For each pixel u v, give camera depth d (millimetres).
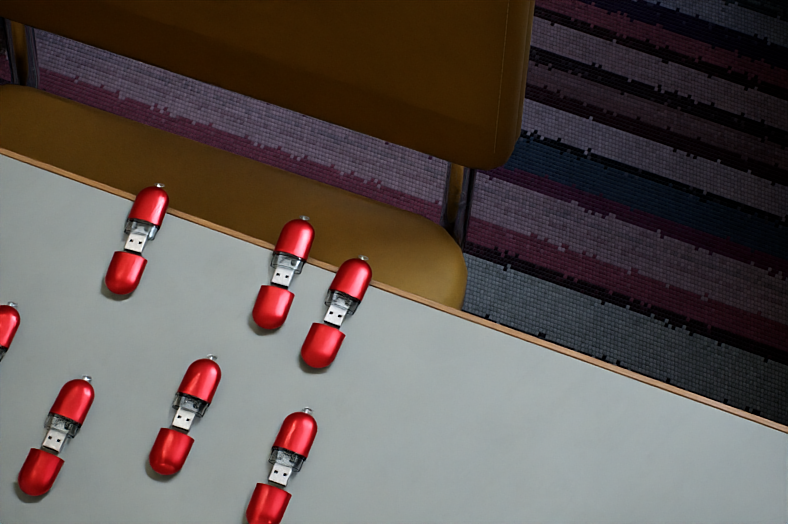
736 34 2072
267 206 1428
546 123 2016
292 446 1036
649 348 1897
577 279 1932
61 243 1100
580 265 1939
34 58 1494
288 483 1034
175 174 1440
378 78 1339
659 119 2020
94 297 1085
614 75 2045
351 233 1418
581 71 2047
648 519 1027
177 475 1036
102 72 2039
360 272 1085
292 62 1358
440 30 1282
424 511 1028
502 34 1267
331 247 1413
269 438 1046
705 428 1052
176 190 1433
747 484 1037
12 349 1069
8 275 1090
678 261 1943
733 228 1961
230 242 1102
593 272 1936
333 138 2005
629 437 1049
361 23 1304
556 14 2080
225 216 1424
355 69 1341
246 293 1087
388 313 1082
